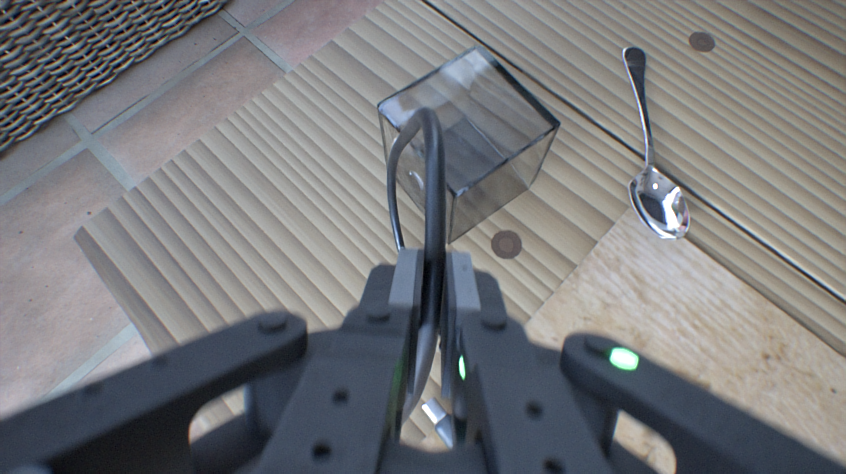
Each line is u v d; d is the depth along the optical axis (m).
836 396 0.282
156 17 1.002
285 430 0.052
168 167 0.347
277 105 0.368
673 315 0.301
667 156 0.350
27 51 0.867
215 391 0.069
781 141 0.354
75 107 1.024
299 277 0.315
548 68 0.381
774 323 0.299
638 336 0.296
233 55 1.076
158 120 1.010
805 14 0.402
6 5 0.795
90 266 0.886
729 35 0.394
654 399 0.070
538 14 0.403
